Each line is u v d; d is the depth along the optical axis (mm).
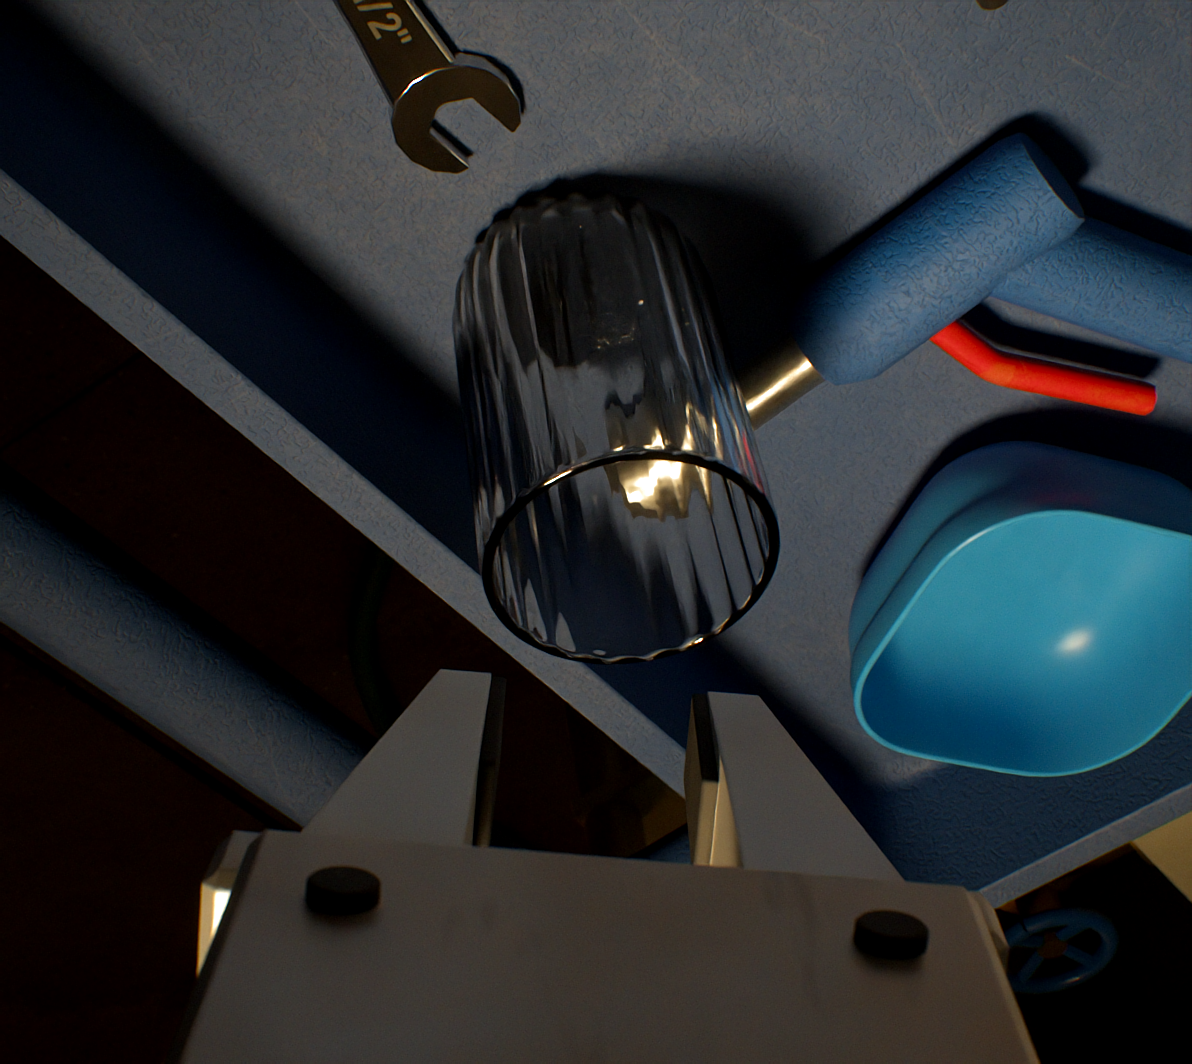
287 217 554
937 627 679
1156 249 580
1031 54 550
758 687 698
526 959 180
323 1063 161
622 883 196
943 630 680
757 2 530
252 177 545
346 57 525
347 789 247
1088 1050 1498
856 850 242
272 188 547
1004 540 660
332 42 522
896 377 617
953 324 585
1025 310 607
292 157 542
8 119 486
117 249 499
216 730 605
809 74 545
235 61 522
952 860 710
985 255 556
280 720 614
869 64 546
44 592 562
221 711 602
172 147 535
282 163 543
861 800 729
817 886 199
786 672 696
